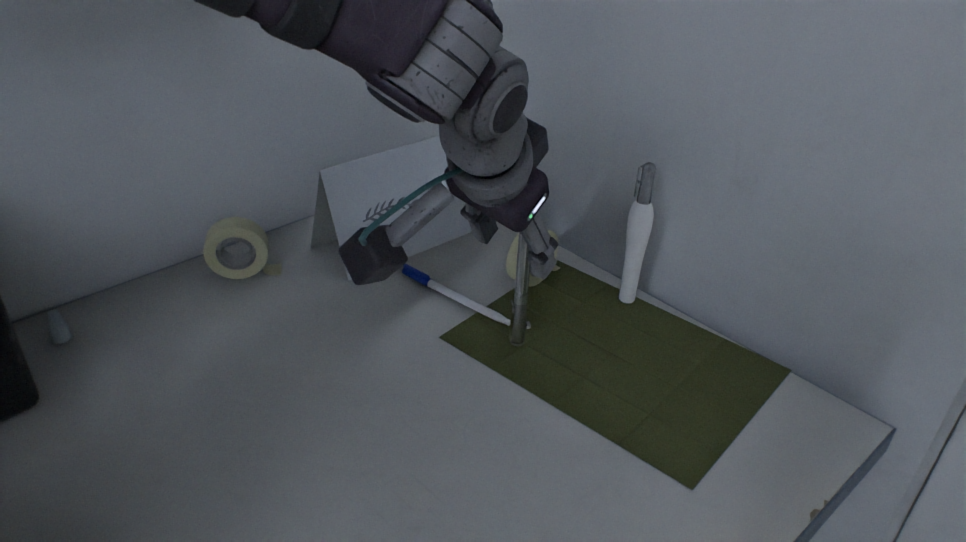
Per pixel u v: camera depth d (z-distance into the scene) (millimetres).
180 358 601
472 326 648
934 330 549
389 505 489
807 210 588
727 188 634
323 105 755
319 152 776
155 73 629
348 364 602
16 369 523
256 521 475
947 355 549
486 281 707
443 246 756
